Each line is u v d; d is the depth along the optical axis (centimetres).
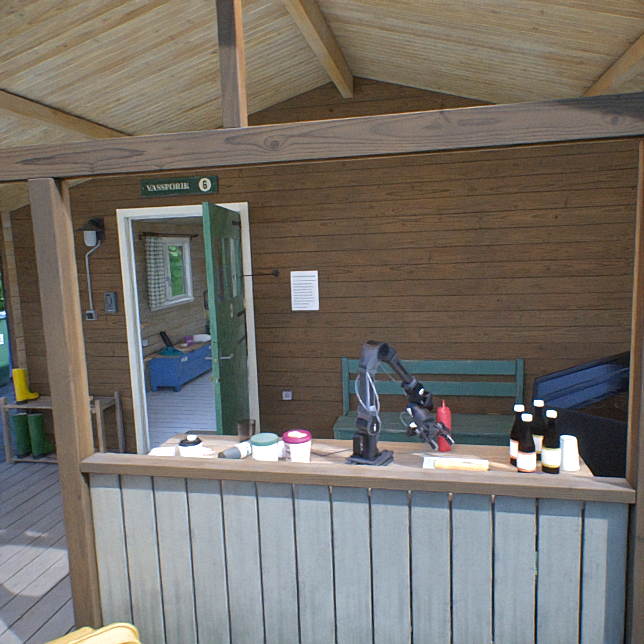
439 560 173.3
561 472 194.3
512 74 303.8
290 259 412.1
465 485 164.5
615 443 243.2
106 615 203.0
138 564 197.0
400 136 155.2
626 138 146.8
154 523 193.3
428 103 376.3
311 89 391.4
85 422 195.3
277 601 187.4
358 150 158.1
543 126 147.3
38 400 457.3
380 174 389.7
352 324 409.3
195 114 369.3
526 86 318.5
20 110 270.5
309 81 374.9
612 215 362.6
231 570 189.4
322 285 409.8
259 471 178.1
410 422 379.5
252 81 344.6
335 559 180.7
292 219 407.4
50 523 348.5
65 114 303.1
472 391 393.7
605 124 144.2
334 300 409.6
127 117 339.7
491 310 387.5
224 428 342.0
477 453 214.3
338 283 407.1
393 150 156.1
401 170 386.3
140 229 656.0
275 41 299.9
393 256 395.9
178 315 750.2
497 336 388.7
